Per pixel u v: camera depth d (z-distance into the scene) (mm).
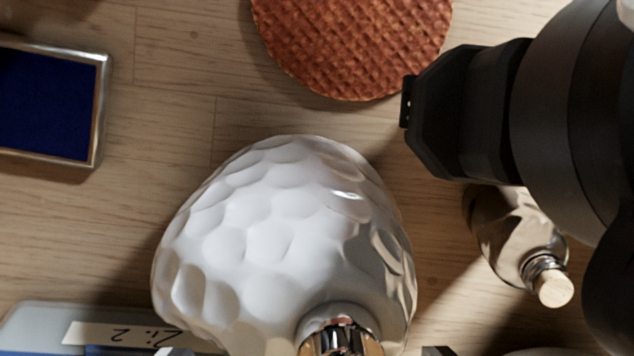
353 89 360
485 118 235
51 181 378
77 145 356
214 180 320
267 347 254
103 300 407
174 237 295
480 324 425
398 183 387
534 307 422
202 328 272
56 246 393
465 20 354
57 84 344
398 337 251
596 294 149
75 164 362
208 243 274
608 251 150
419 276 410
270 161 320
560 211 196
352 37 349
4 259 394
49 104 347
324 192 291
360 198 298
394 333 250
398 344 252
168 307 287
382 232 282
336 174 315
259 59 357
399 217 326
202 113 367
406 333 258
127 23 348
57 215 385
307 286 243
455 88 265
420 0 344
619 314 139
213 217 286
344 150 354
